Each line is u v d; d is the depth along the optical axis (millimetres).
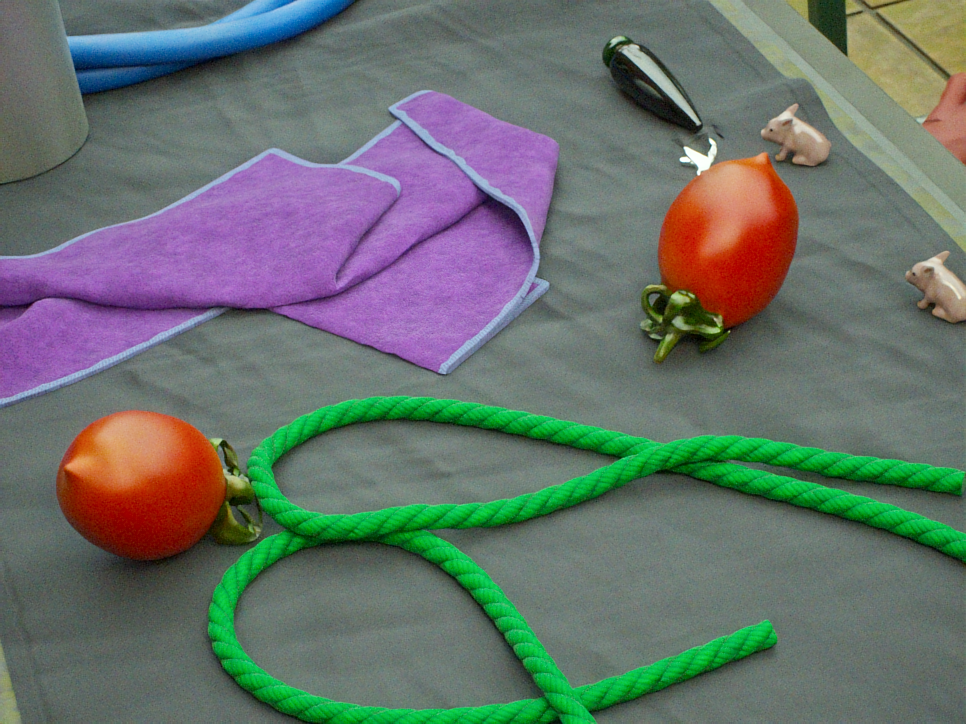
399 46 1192
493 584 827
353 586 849
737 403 912
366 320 983
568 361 949
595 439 891
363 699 799
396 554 861
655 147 1078
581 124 1106
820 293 967
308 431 920
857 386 911
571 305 981
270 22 1194
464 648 815
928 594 808
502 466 897
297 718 795
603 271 1000
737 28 1171
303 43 1210
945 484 845
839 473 860
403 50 1189
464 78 1157
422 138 1101
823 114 1080
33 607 861
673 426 905
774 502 860
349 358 969
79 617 853
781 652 793
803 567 828
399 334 971
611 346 954
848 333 941
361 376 957
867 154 1056
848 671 782
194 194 1091
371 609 838
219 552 874
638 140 1086
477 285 995
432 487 892
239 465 918
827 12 1769
